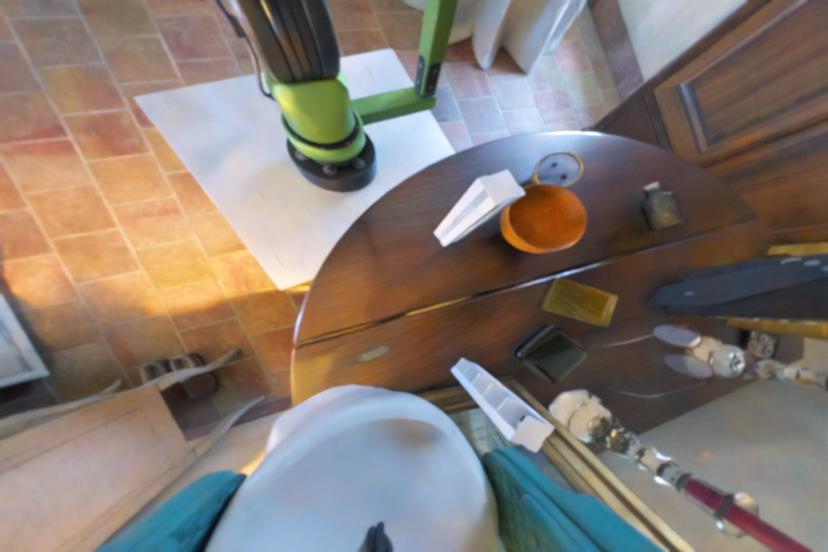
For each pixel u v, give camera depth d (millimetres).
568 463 169
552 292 299
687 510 253
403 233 265
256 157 381
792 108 570
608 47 1162
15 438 347
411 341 266
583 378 311
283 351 897
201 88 366
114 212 795
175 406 829
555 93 1131
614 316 321
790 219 639
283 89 233
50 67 763
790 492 246
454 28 995
